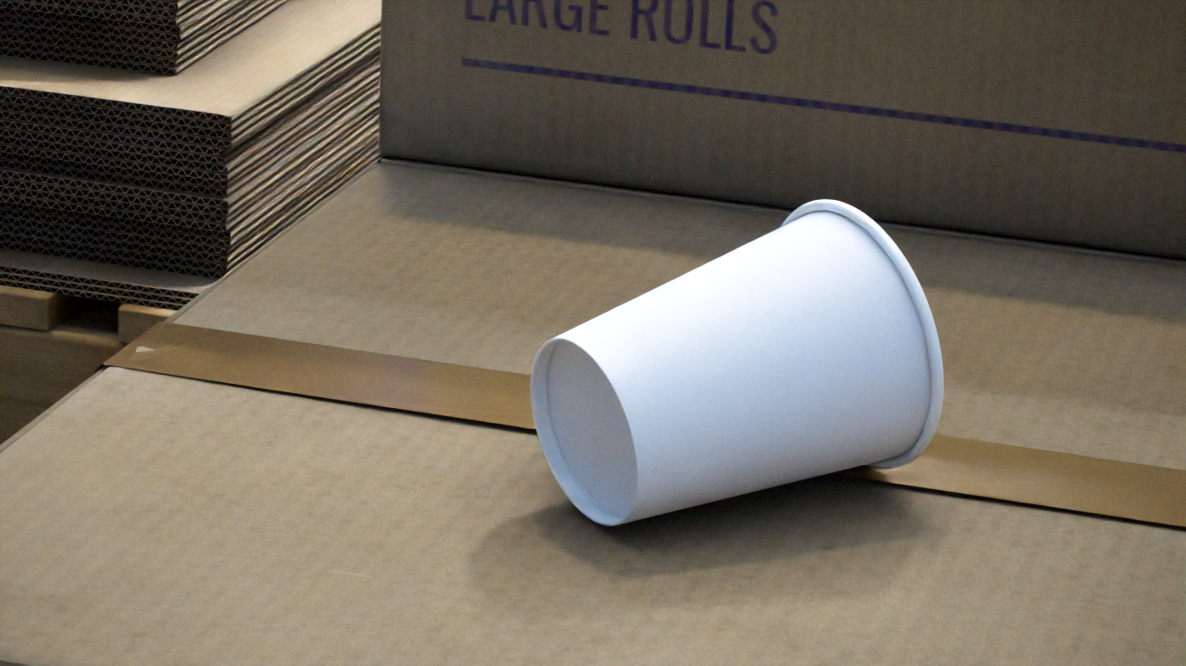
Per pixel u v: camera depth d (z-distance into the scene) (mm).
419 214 1321
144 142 1997
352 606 970
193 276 2020
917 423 1046
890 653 953
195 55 2078
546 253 1281
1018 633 970
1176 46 1276
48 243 2044
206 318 1199
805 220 1059
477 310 1216
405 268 1258
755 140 1340
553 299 1231
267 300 1219
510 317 1210
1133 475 1086
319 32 2161
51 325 2018
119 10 2040
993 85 1303
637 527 1035
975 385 1162
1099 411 1142
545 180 1374
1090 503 1062
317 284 1237
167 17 2036
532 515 1041
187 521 1026
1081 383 1168
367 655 939
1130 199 1301
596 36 1347
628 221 1324
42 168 2028
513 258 1274
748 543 1025
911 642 961
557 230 1309
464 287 1240
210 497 1044
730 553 1017
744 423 1011
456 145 1380
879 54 1313
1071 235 1314
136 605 965
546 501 1052
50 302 2013
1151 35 1277
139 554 1001
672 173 1355
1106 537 1040
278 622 958
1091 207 1307
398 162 1391
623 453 1017
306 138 2110
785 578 1000
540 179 1375
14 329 2023
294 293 1227
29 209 2041
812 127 1331
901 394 1035
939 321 1224
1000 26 1294
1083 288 1267
